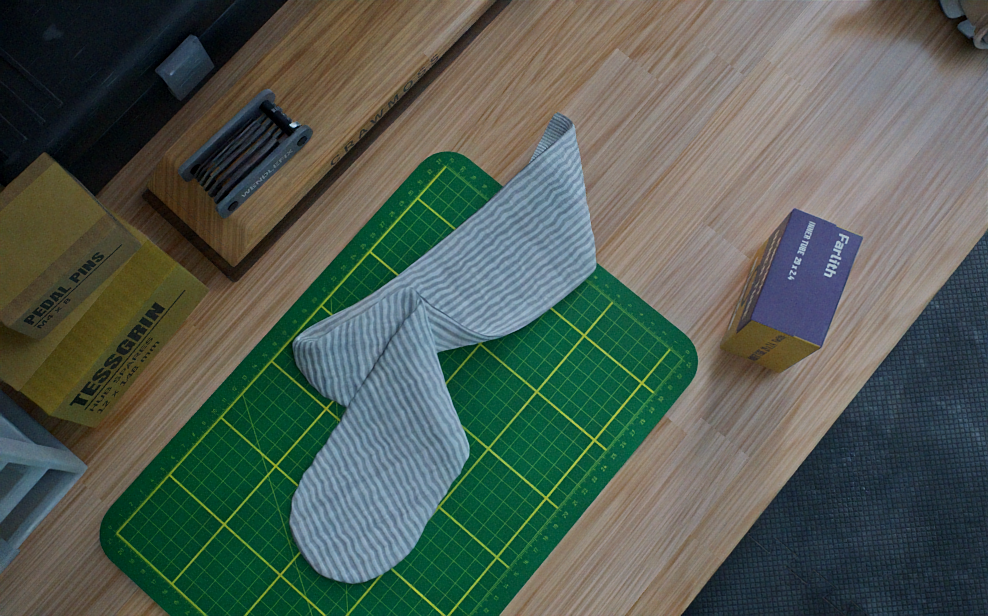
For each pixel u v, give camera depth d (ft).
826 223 2.202
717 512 2.418
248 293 2.524
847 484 5.555
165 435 2.464
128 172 2.584
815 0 2.649
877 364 2.478
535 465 2.433
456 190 2.557
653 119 2.595
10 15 2.337
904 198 2.551
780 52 2.624
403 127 2.598
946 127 2.583
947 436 5.596
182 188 2.450
